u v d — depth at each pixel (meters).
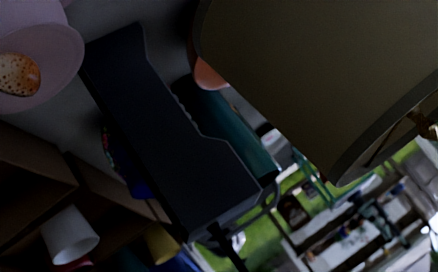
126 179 0.709
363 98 0.281
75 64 0.504
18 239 0.729
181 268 4.372
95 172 0.832
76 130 0.725
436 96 0.399
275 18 0.299
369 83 0.278
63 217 0.802
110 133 0.712
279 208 5.272
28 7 0.432
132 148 0.528
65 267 0.937
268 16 0.301
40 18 0.442
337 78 0.287
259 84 0.329
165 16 0.628
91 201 0.959
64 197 0.736
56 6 0.462
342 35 0.282
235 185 0.516
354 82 0.282
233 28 0.320
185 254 4.799
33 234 0.921
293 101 0.312
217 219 0.508
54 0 0.463
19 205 0.710
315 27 0.288
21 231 0.732
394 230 4.477
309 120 0.310
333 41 0.284
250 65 0.325
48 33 0.442
